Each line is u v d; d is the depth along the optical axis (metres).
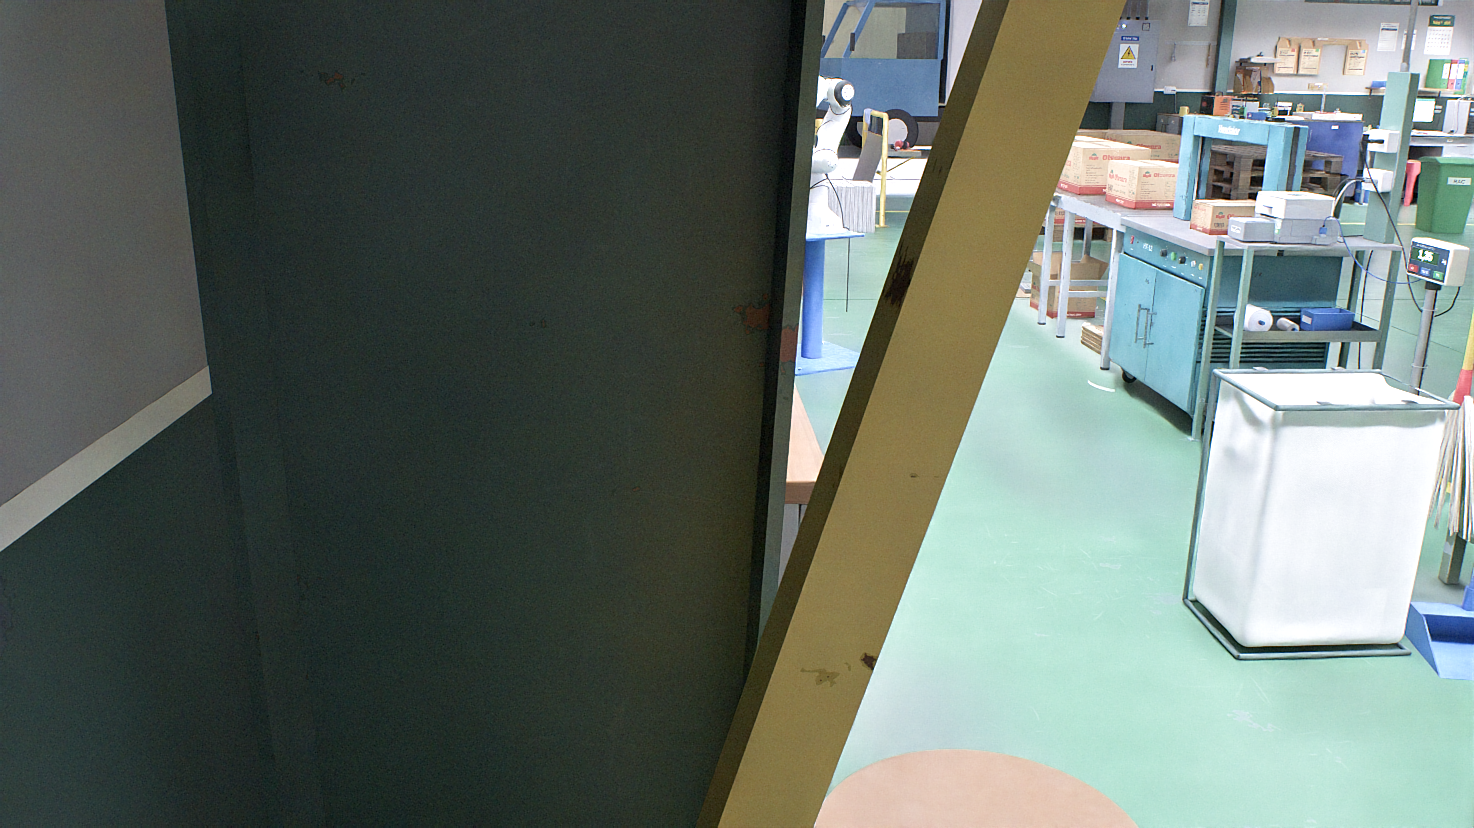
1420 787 2.370
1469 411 3.133
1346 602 2.875
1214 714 2.643
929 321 0.662
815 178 5.515
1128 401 5.099
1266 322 4.284
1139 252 5.081
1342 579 2.853
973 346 0.667
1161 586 3.294
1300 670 2.836
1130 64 12.490
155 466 0.857
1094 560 3.464
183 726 0.900
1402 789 2.364
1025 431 4.672
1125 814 1.267
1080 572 3.382
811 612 0.711
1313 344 4.546
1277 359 4.556
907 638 2.989
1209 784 2.383
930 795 1.300
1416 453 2.764
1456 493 3.177
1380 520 2.812
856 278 7.917
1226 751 2.499
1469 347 3.126
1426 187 10.554
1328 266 4.449
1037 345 6.094
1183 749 2.507
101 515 0.773
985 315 0.662
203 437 0.948
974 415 4.877
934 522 3.743
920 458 0.686
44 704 0.697
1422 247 3.954
